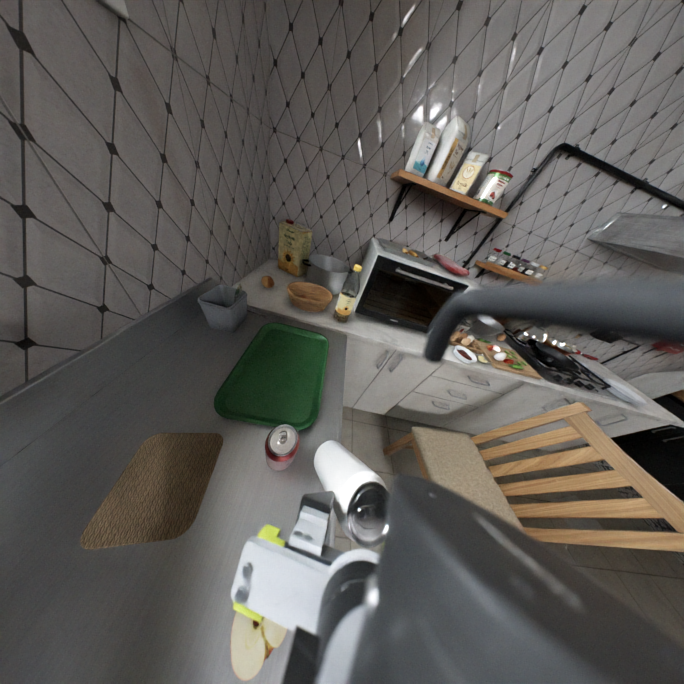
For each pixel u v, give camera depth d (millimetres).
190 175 485
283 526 319
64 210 288
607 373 1368
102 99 296
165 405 405
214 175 564
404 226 1010
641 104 673
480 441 1016
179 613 236
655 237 758
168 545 272
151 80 352
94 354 365
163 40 354
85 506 277
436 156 725
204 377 477
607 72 635
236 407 440
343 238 1081
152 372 449
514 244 1022
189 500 309
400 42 631
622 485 615
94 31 271
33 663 194
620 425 1214
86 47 268
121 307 404
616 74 636
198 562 268
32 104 238
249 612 101
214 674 215
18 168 240
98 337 376
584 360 1442
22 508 260
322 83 705
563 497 1446
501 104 701
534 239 997
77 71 265
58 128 262
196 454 356
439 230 1008
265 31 618
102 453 323
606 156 768
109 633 215
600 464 1829
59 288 304
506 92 682
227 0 459
